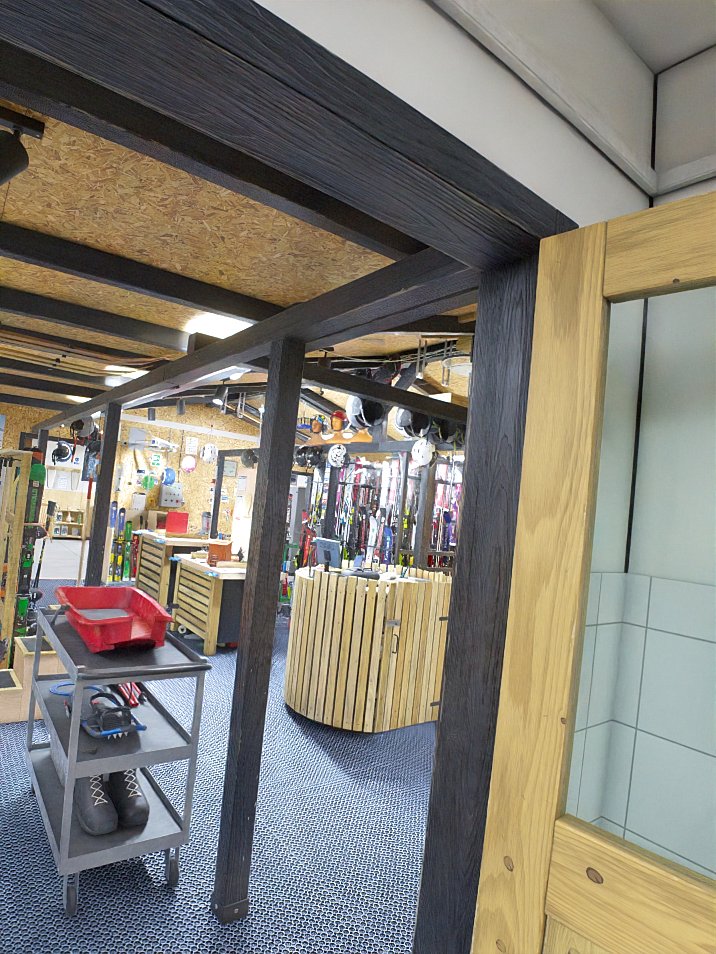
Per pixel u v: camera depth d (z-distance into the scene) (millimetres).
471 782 936
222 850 1998
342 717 3752
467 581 995
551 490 830
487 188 815
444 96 775
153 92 643
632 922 676
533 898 776
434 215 864
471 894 906
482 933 826
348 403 3648
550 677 799
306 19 634
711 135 1063
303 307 1953
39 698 2455
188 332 3610
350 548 6387
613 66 1060
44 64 1242
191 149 1465
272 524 2033
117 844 2034
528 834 794
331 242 2164
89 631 2174
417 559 5141
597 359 801
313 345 2736
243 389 7297
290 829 2603
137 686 2782
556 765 776
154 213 2035
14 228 2195
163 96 649
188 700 4116
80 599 2688
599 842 721
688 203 724
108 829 2077
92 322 3250
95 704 2431
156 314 3281
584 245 830
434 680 4022
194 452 9647
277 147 732
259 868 2289
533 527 845
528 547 848
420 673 3933
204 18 547
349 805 2879
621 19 1042
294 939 1916
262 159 762
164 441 8692
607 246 803
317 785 3067
